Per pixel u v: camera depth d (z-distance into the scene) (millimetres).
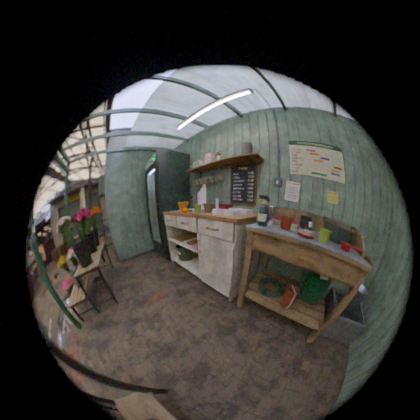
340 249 447
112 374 293
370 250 450
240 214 1054
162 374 484
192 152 1495
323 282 719
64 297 645
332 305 697
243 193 1259
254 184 1122
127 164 1282
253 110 586
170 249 1862
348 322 455
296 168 757
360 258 344
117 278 1437
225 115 778
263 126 685
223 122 905
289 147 678
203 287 1434
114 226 1606
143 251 2280
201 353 702
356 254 395
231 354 699
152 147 1424
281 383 407
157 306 1099
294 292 815
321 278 724
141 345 663
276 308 864
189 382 468
